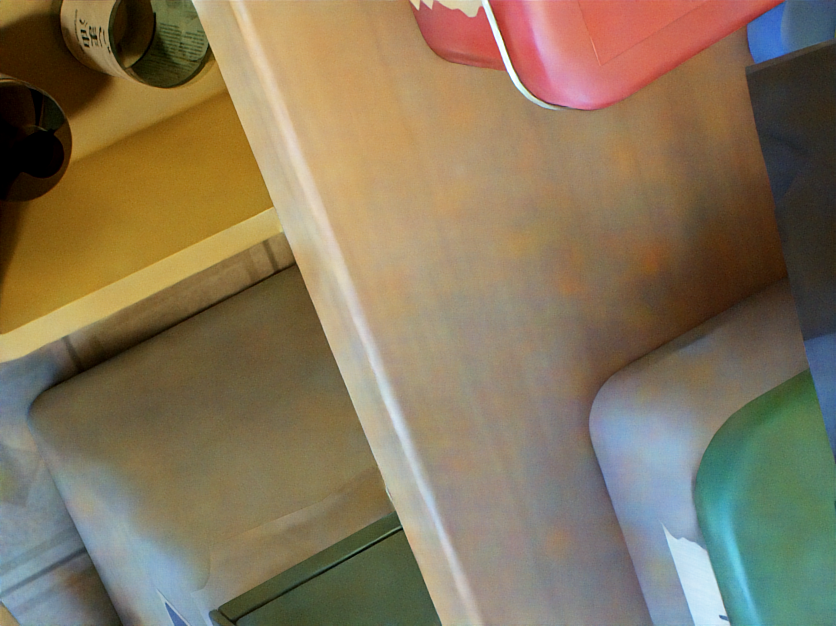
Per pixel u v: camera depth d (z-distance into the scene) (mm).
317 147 419
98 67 1151
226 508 992
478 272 445
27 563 1313
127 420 1163
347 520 918
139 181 1149
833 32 445
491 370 455
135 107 1233
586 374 466
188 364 1212
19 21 1187
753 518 387
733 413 390
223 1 406
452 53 408
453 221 438
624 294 463
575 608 488
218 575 921
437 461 458
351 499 937
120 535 1119
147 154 1189
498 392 458
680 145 455
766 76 71
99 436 1157
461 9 389
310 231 433
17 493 1294
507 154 438
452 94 428
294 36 409
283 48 409
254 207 1048
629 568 491
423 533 476
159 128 1227
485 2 369
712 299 473
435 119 428
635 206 456
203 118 1215
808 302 64
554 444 469
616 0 363
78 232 1106
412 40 420
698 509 394
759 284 477
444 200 436
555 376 463
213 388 1157
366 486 944
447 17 398
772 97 71
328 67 414
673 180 458
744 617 401
